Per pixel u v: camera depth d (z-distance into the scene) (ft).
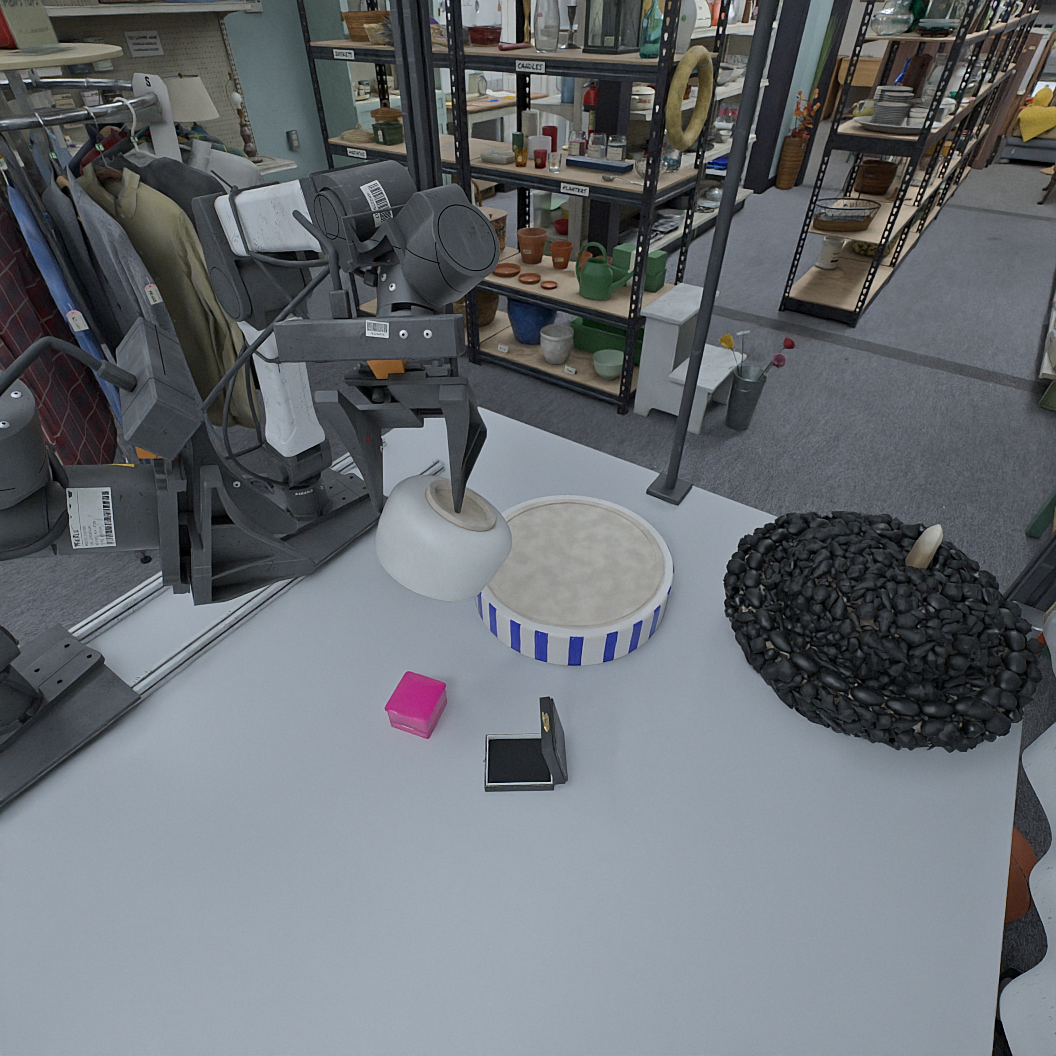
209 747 2.281
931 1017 1.675
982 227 16.581
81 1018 1.683
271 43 13.556
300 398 2.565
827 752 2.254
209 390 6.143
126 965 1.773
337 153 9.937
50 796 2.146
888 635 2.057
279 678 2.507
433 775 2.196
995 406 9.578
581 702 2.416
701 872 1.951
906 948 1.795
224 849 2.011
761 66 2.110
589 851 2.000
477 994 1.718
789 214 17.610
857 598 2.118
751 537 2.670
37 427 1.042
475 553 1.651
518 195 10.064
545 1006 1.697
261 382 2.537
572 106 12.535
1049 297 12.877
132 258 4.612
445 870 1.960
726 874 1.947
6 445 0.985
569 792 2.147
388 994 1.719
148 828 2.062
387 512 1.695
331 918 1.860
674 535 3.146
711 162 20.269
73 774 2.205
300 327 1.307
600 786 2.162
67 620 6.429
